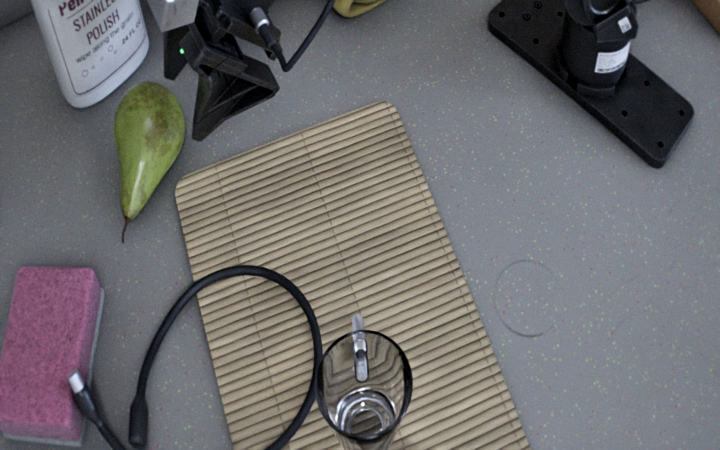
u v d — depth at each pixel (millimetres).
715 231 663
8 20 810
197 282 650
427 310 639
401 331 631
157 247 679
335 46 772
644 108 713
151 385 621
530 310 638
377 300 644
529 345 625
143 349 636
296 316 641
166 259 673
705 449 575
